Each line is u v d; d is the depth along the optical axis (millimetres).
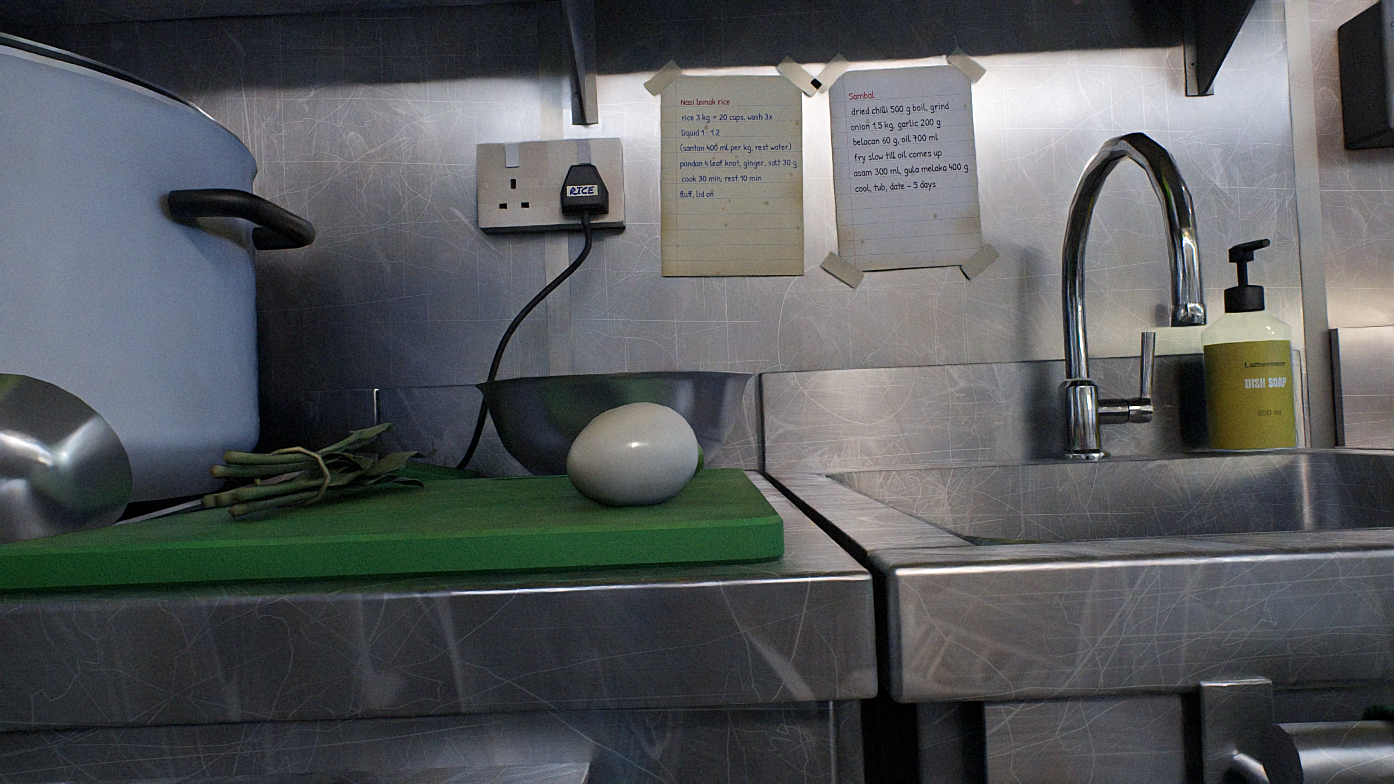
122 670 299
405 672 298
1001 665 305
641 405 395
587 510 384
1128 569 305
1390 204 995
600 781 316
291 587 312
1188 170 999
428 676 298
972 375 982
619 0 1014
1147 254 997
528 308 936
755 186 1002
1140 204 999
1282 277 994
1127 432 978
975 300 999
